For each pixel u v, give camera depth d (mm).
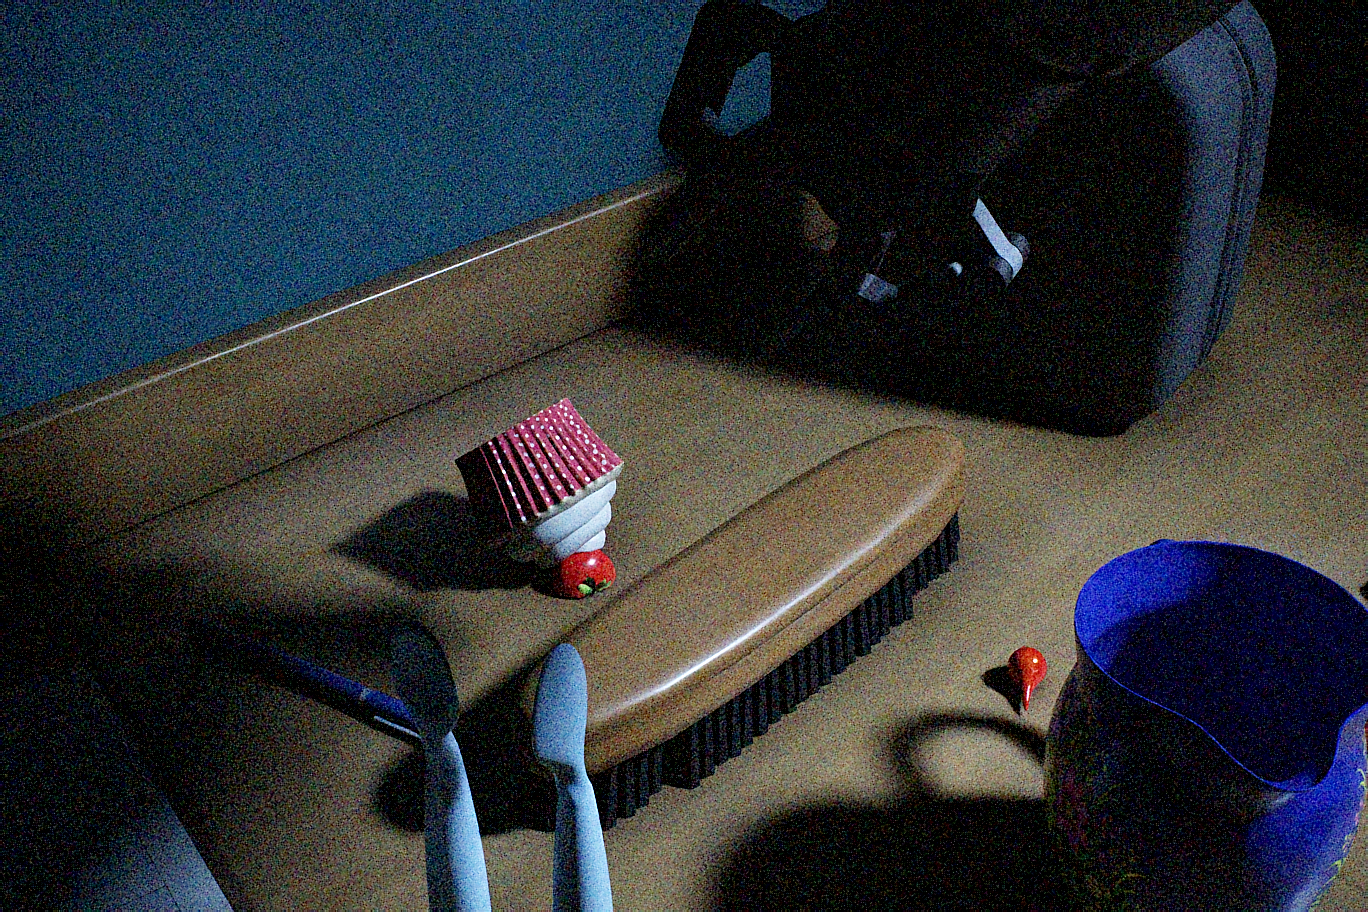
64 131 718
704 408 876
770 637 665
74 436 758
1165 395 833
